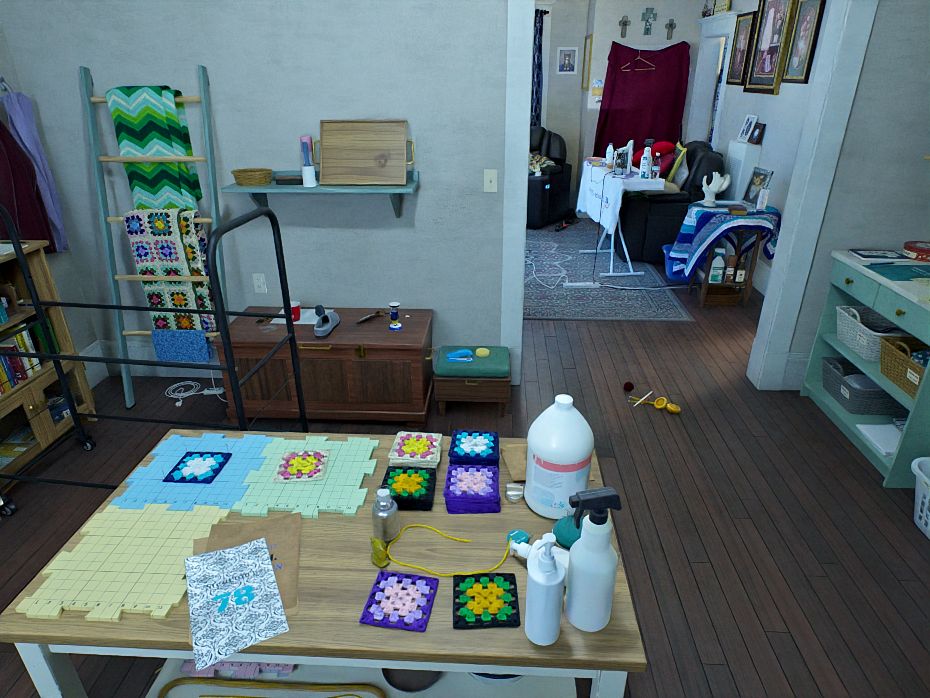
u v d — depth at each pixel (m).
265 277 3.357
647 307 4.650
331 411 3.092
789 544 2.338
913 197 2.973
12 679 1.839
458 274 3.284
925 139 2.855
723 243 5.505
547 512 1.372
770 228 4.200
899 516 2.480
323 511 1.413
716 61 6.526
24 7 2.829
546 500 1.361
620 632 1.107
